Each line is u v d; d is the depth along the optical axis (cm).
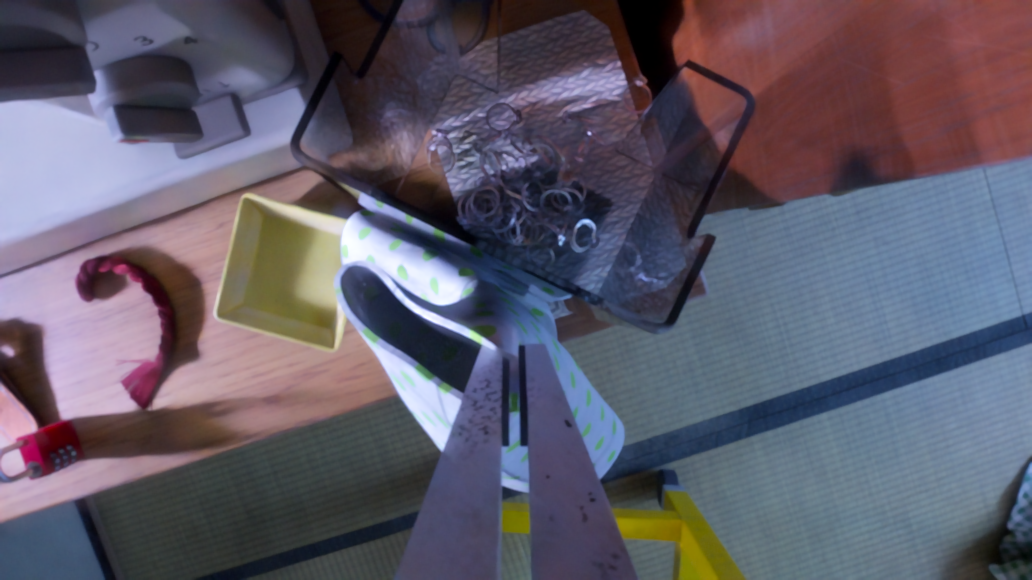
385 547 116.9
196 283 41.2
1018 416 112.8
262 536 117.3
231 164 33.4
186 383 41.7
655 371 113.5
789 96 27.1
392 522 116.6
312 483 116.4
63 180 32.9
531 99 39.5
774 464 114.3
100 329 41.6
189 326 41.4
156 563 118.2
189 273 41.2
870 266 111.4
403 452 115.6
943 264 111.1
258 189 40.7
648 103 39.9
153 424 42.0
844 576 115.6
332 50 40.0
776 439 114.0
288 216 39.9
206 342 41.5
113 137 23.8
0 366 41.4
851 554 115.3
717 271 112.0
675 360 113.3
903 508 114.4
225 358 41.6
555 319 40.9
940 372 112.5
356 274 23.9
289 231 40.4
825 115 24.8
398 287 22.3
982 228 110.5
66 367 41.8
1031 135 15.4
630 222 40.0
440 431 23.7
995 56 15.7
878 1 19.4
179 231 41.0
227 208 40.8
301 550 117.3
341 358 41.4
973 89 16.8
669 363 113.4
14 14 16.4
